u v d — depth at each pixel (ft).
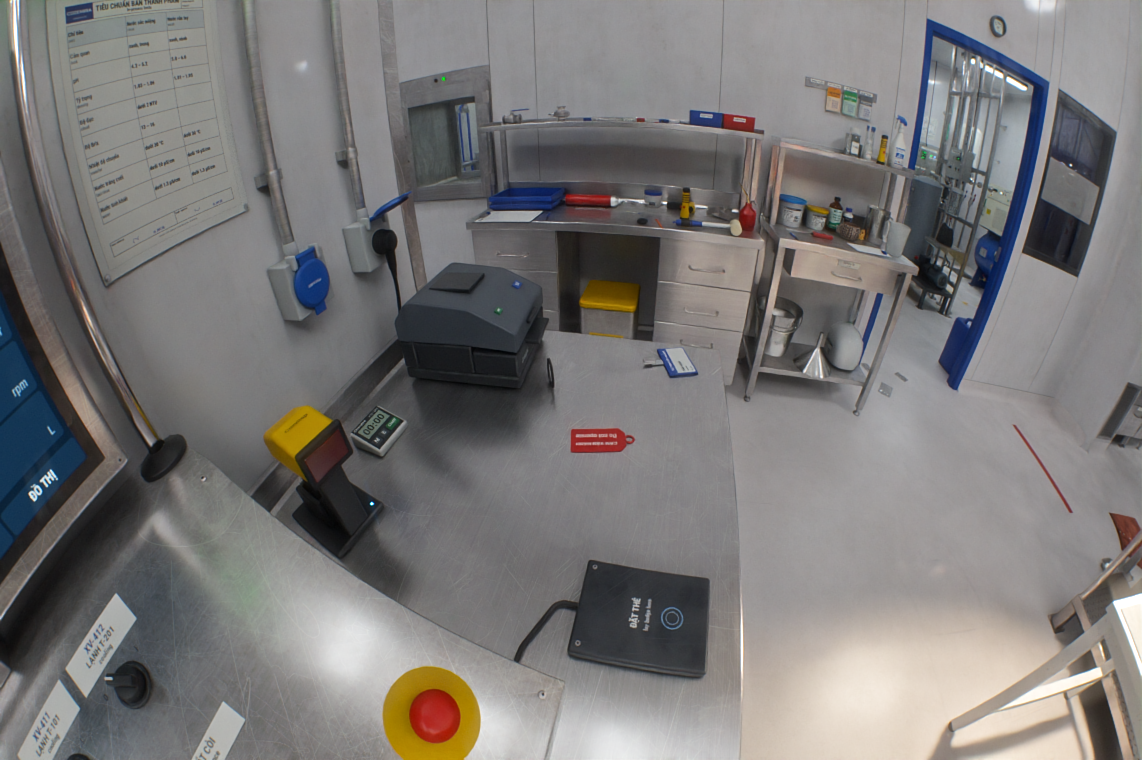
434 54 6.121
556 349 2.748
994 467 4.966
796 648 3.460
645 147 6.418
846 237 5.462
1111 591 1.849
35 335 0.388
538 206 6.231
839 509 4.883
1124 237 3.175
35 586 0.401
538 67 5.999
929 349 8.440
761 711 2.992
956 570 3.687
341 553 1.428
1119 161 2.581
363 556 1.459
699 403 2.249
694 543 1.526
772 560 4.399
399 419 2.089
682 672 1.081
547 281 6.296
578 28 5.480
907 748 2.242
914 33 3.834
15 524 0.299
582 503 1.715
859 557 4.220
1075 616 2.326
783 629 3.666
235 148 1.180
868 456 5.637
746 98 5.495
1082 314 4.622
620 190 6.731
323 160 1.733
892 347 8.497
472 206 7.783
